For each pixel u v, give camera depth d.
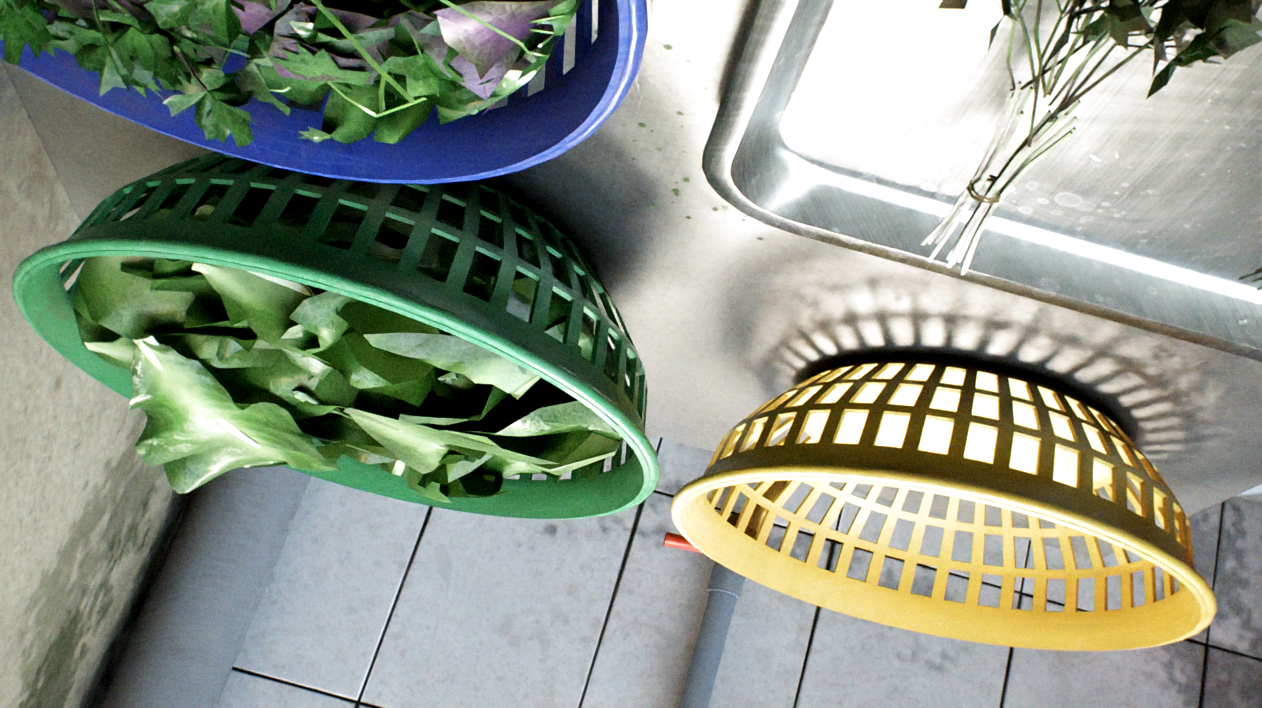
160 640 1.175
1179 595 0.661
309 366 0.574
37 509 0.905
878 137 0.493
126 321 0.596
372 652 1.361
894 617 0.783
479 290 0.569
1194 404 0.624
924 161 0.500
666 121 0.519
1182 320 0.525
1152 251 0.516
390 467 0.753
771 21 0.418
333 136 0.427
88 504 1.006
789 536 0.776
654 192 0.570
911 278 0.582
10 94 0.676
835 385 0.639
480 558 1.411
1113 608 1.477
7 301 0.752
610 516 1.446
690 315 0.670
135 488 1.109
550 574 1.414
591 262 0.644
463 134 0.432
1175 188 0.477
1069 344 0.601
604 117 0.382
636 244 0.616
